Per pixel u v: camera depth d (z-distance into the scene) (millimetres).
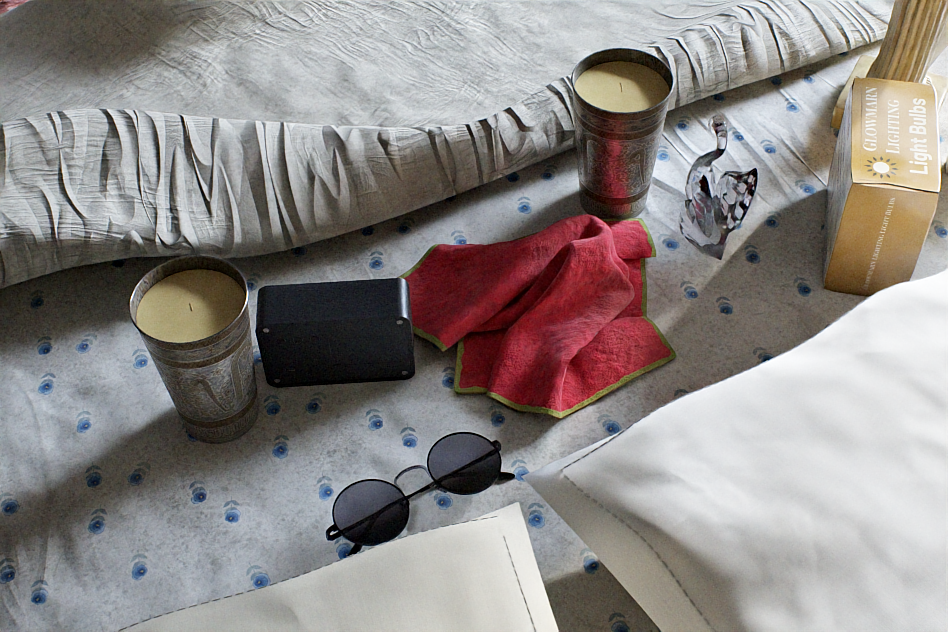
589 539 841
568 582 894
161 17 1225
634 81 1052
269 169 1074
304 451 970
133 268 1095
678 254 1091
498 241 1105
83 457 971
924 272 1071
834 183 1066
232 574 904
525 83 1209
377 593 771
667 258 1088
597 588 890
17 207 1039
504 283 1016
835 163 1080
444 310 1031
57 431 987
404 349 983
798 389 859
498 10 1285
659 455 845
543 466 956
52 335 1049
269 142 1092
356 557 800
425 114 1184
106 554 917
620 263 1049
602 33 1255
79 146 1082
